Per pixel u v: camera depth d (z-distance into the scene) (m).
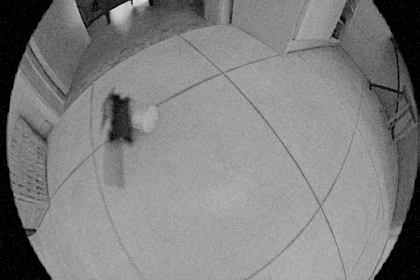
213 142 0.287
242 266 0.188
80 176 0.237
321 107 0.343
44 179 0.183
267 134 0.297
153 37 0.482
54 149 0.257
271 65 0.400
